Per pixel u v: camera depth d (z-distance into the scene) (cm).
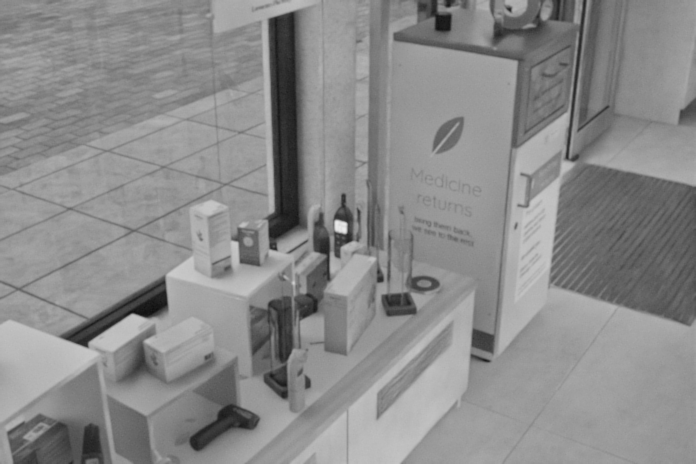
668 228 384.0
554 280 342.1
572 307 324.8
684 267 352.1
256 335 216.0
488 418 266.6
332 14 255.2
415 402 236.6
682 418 266.4
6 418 146.2
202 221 200.3
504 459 250.0
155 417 194.6
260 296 224.7
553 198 295.3
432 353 236.6
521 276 286.9
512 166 258.3
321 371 210.5
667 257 359.4
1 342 166.6
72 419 174.6
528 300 299.6
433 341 235.9
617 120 513.8
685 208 402.5
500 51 246.3
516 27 267.0
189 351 182.6
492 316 281.7
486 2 809.8
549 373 287.5
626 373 287.5
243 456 183.2
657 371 288.5
